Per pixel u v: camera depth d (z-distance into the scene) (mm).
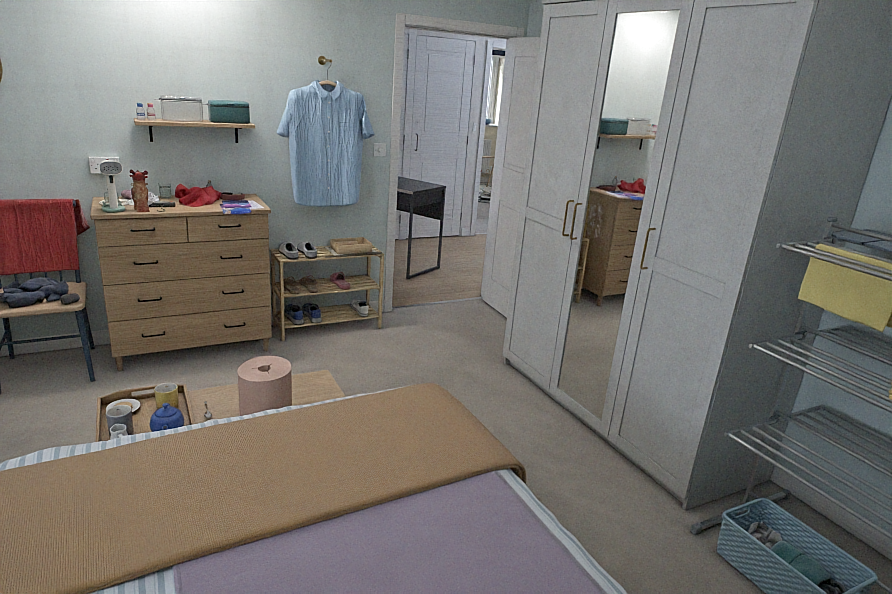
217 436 1846
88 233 3488
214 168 3675
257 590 1349
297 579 1386
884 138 2350
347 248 4000
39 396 3136
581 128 2992
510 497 1708
